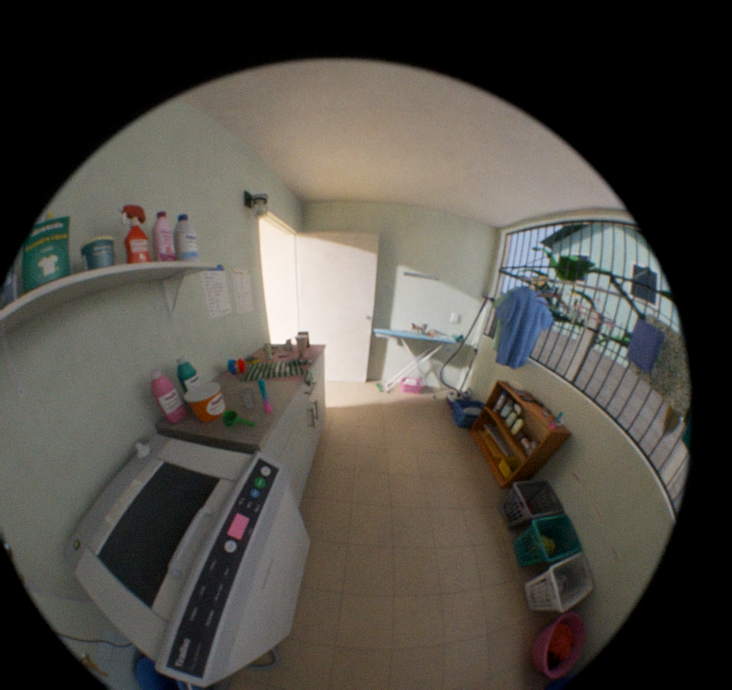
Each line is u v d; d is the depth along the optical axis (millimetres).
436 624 604
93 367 321
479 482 1358
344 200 1450
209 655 133
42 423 157
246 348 1231
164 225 313
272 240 1834
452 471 1474
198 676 90
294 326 2402
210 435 568
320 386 1491
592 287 392
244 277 1027
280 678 392
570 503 714
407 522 1133
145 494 402
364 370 2703
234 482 411
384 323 2376
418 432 1906
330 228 1707
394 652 514
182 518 551
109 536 239
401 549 987
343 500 1281
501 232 1251
